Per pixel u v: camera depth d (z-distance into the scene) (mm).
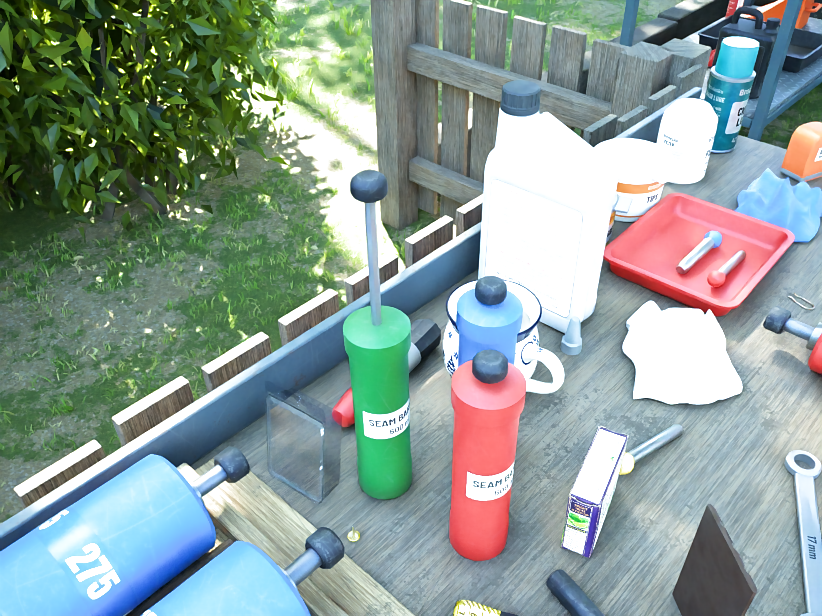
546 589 618
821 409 771
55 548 533
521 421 763
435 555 644
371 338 571
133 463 667
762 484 698
